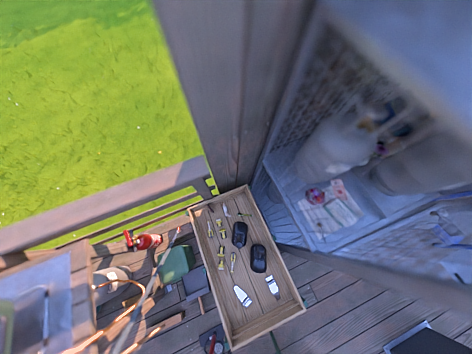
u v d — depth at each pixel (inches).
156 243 49.53
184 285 53.34
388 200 33.39
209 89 16.37
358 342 47.54
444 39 9.29
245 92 18.69
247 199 51.50
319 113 31.23
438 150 23.20
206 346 47.82
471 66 8.43
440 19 10.02
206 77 15.06
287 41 15.07
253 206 46.98
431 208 32.75
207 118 20.04
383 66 10.06
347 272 22.12
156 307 51.54
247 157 36.64
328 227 31.62
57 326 24.65
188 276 54.45
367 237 30.95
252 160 39.66
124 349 47.90
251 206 49.32
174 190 36.10
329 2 10.97
